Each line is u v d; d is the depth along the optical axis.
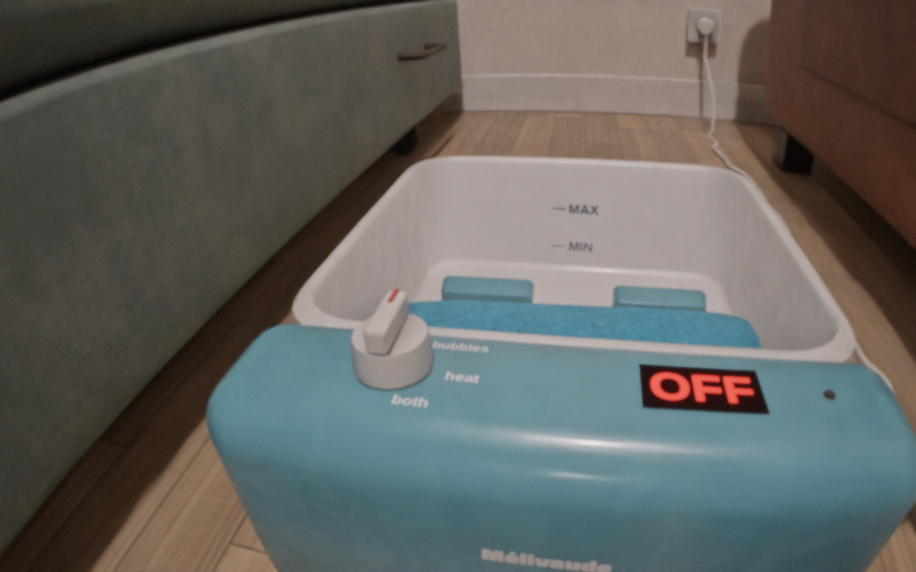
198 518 0.333
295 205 0.521
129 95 0.296
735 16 1.056
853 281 0.531
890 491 0.155
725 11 1.057
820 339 0.267
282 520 0.235
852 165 0.525
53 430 0.254
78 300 0.272
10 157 0.217
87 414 0.281
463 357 0.226
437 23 0.962
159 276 0.341
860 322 0.464
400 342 0.210
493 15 1.192
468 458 0.191
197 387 0.456
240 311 0.564
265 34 0.437
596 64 1.198
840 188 0.782
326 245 0.690
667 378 0.203
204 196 0.382
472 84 1.280
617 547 0.191
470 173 0.521
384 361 0.204
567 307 0.346
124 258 0.307
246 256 0.445
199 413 0.426
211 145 0.383
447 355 0.228
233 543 0.316
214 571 0.297
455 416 0.198
